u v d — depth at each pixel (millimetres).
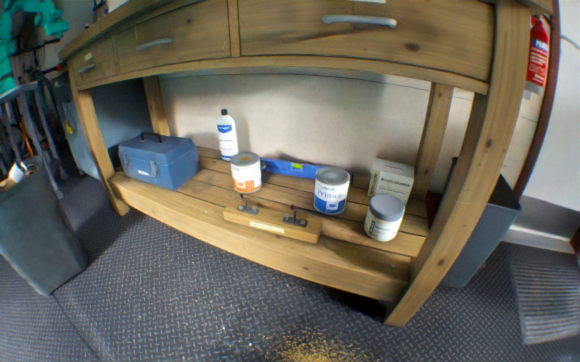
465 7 197
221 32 378
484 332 466
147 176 910
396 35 269
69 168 1648
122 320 604
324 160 1041
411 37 261
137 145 902
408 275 506
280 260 652
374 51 296
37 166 659
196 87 1137
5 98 718
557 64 341
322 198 713
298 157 1092
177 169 868
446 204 384
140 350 523
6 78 728
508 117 234
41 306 547
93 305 629
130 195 914
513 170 643
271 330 622
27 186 496
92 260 818
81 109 775
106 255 854
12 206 450
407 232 638
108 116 1040
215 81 1071
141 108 1234
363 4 265
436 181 846
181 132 1354
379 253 581
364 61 310
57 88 1080
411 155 850
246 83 1010
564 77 384
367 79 788
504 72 208
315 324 632
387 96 785
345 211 742
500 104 233
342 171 732
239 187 844
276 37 346
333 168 749
